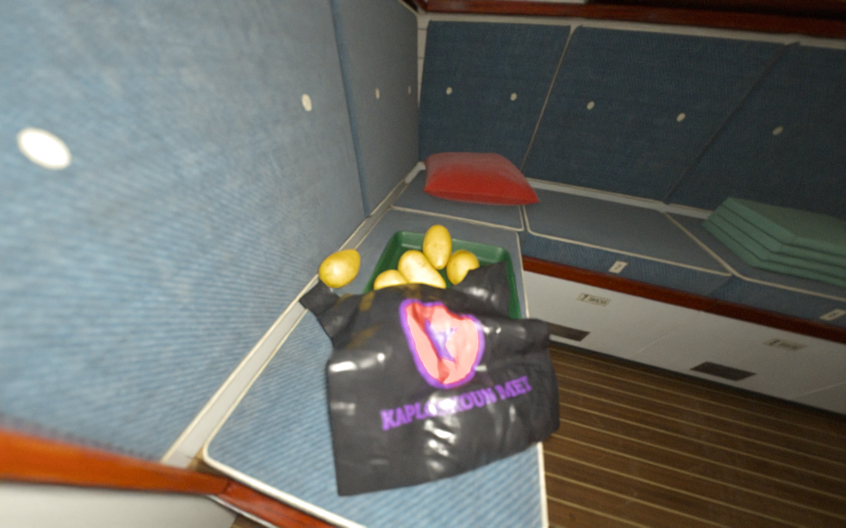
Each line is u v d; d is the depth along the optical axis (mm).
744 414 778
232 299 284
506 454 264
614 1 598
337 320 341
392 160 708
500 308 365
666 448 699
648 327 736
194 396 257
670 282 633
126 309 187
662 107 696
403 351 246
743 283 573
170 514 378
